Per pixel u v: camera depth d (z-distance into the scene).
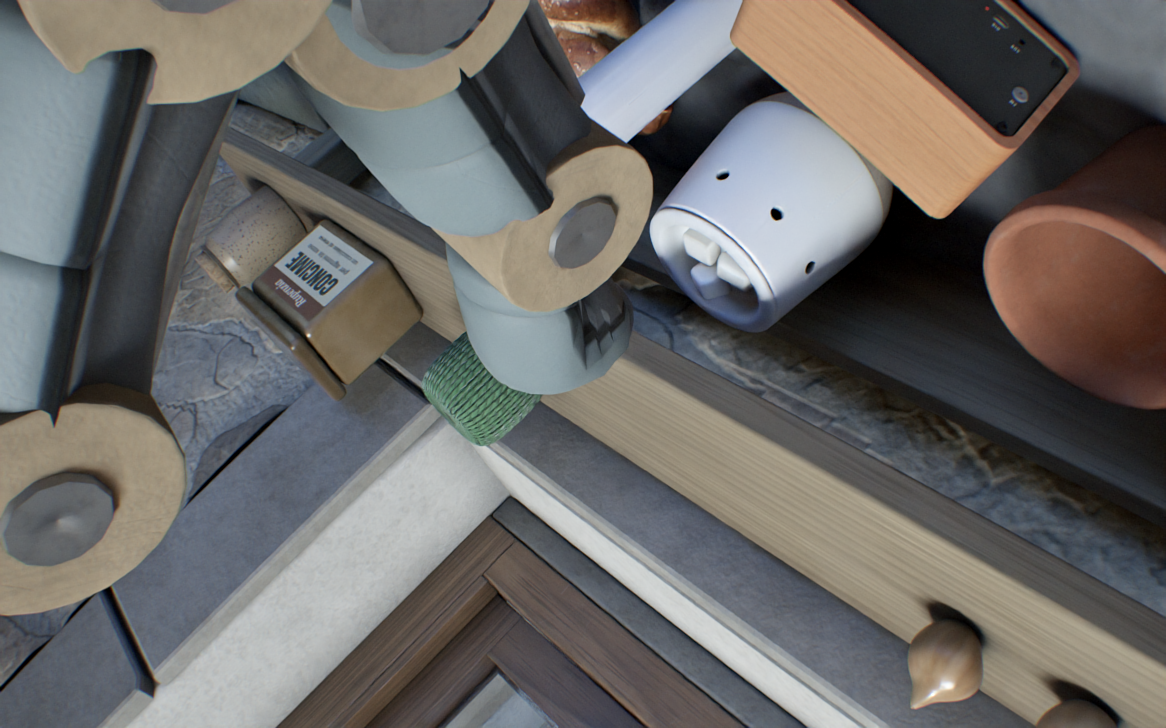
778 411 0.469
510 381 0.088
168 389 1.048
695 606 0.654
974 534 0.386
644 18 0.657
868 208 0.545
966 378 0.550
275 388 0.969
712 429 0.505
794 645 0.571
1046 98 0.394
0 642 0.874
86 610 0.854
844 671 0.547
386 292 0.802
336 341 0.790
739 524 0.603
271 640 0.834
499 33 0.053
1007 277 0.434
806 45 0.430
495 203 0.064
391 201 1.107
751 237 0.522
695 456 0.565
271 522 0.830
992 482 0.586
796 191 0.526
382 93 0.051
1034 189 0.498
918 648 0.430
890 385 0.583
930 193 0.444
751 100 0.640
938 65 0.394
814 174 0.528
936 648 0.422
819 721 0.637
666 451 0.603
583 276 0.077
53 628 0.864
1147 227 0.342
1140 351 0.423
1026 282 0.442
